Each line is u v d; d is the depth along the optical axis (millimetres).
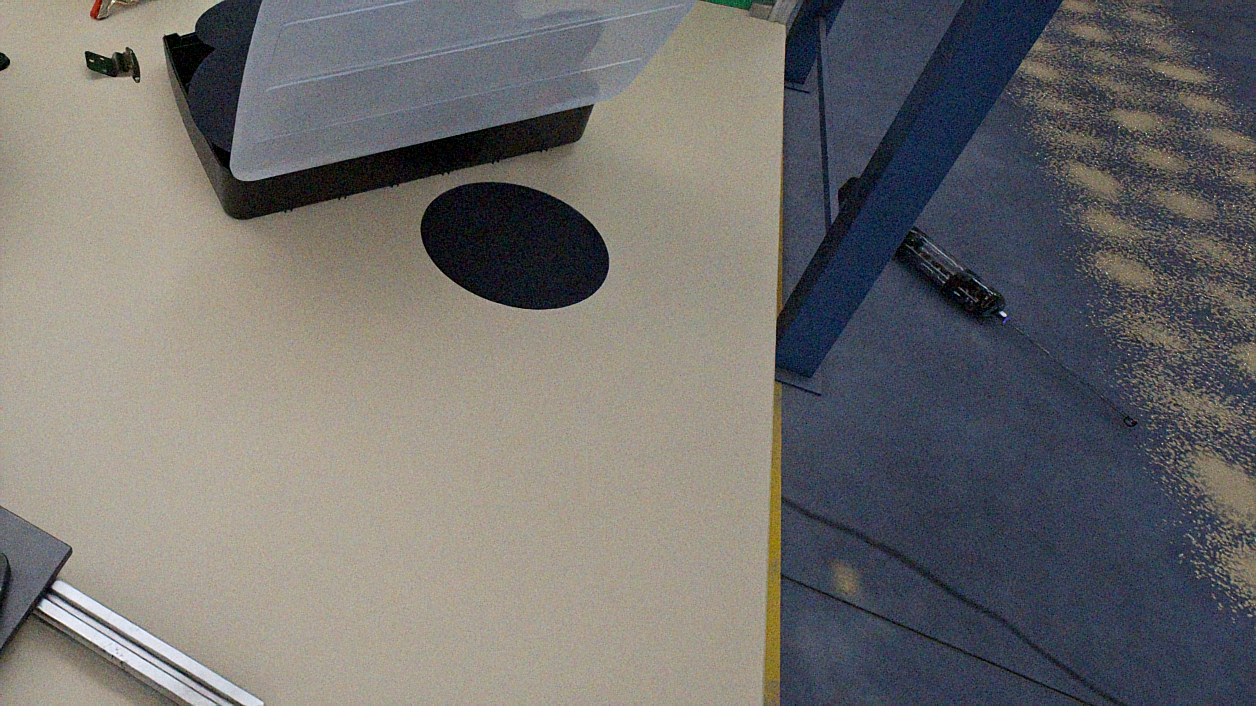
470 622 470
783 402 1478
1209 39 2447
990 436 1424
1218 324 1613
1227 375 1521
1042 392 1493
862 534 1291
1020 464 1383
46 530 512
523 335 629
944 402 1477
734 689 444
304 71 755
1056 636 1176
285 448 556
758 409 578
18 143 815
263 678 448
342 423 570
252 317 643
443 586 485
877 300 1663
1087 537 1286
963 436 1424
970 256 1757
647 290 664
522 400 584
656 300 656
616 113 853
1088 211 1865
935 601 1213
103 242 708
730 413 576
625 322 639
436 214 734
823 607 1207
